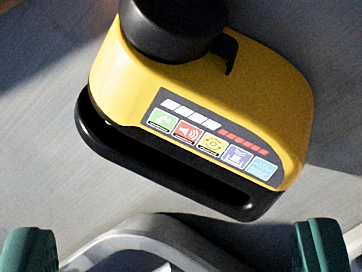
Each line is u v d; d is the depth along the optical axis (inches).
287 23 10.99
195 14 10.09
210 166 11.11
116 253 15.84
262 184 11.11
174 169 11.61
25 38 12.41
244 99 10.48
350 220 13.61
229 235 14.72
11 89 13.33
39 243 7.42
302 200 13.53
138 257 15.75
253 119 10.34
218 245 14.83
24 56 12.70
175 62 10.31
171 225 14.23
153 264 15.79
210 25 10.06
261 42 11.34
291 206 13.71
